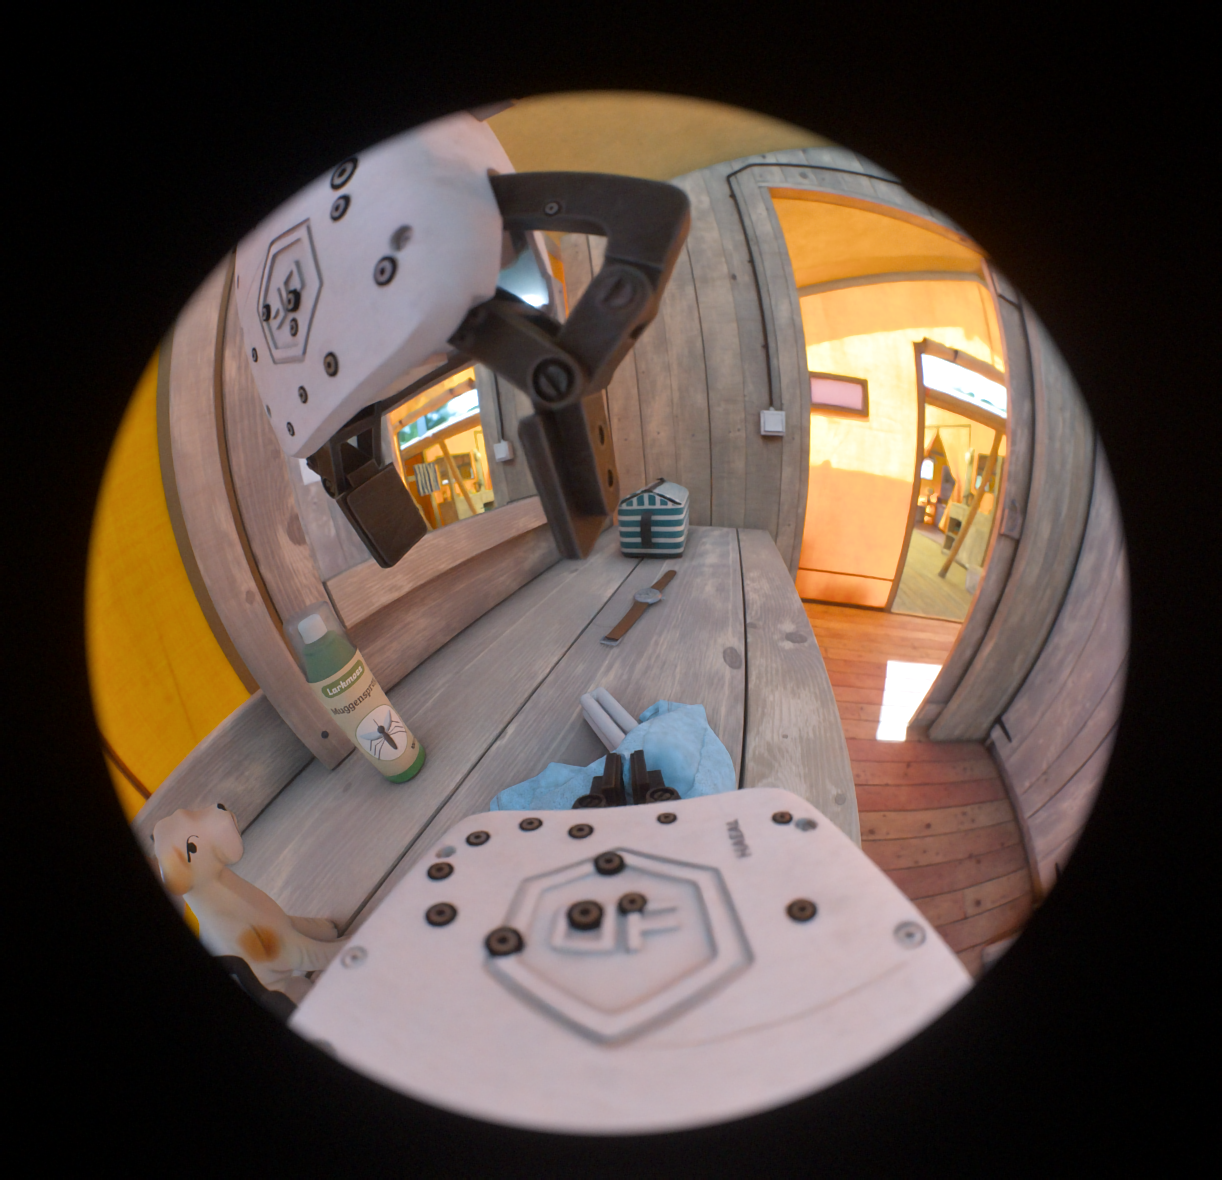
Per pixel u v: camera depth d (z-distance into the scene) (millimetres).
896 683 1106
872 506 1423
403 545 112
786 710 211
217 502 76
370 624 252
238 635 105
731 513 763
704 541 643
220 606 91
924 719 806
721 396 610
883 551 1514
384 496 98
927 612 1577
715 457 703
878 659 1295
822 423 1329
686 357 584
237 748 106
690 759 148
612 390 702
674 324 540
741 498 731
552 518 68
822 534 1684
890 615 1644
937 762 658
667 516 510
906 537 1379
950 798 504
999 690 499
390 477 99
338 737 186
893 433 1118
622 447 785
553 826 60
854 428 1242
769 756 178
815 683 229
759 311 439
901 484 1245
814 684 229
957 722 657
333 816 138
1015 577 368
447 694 272
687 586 439
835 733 178
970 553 2029
